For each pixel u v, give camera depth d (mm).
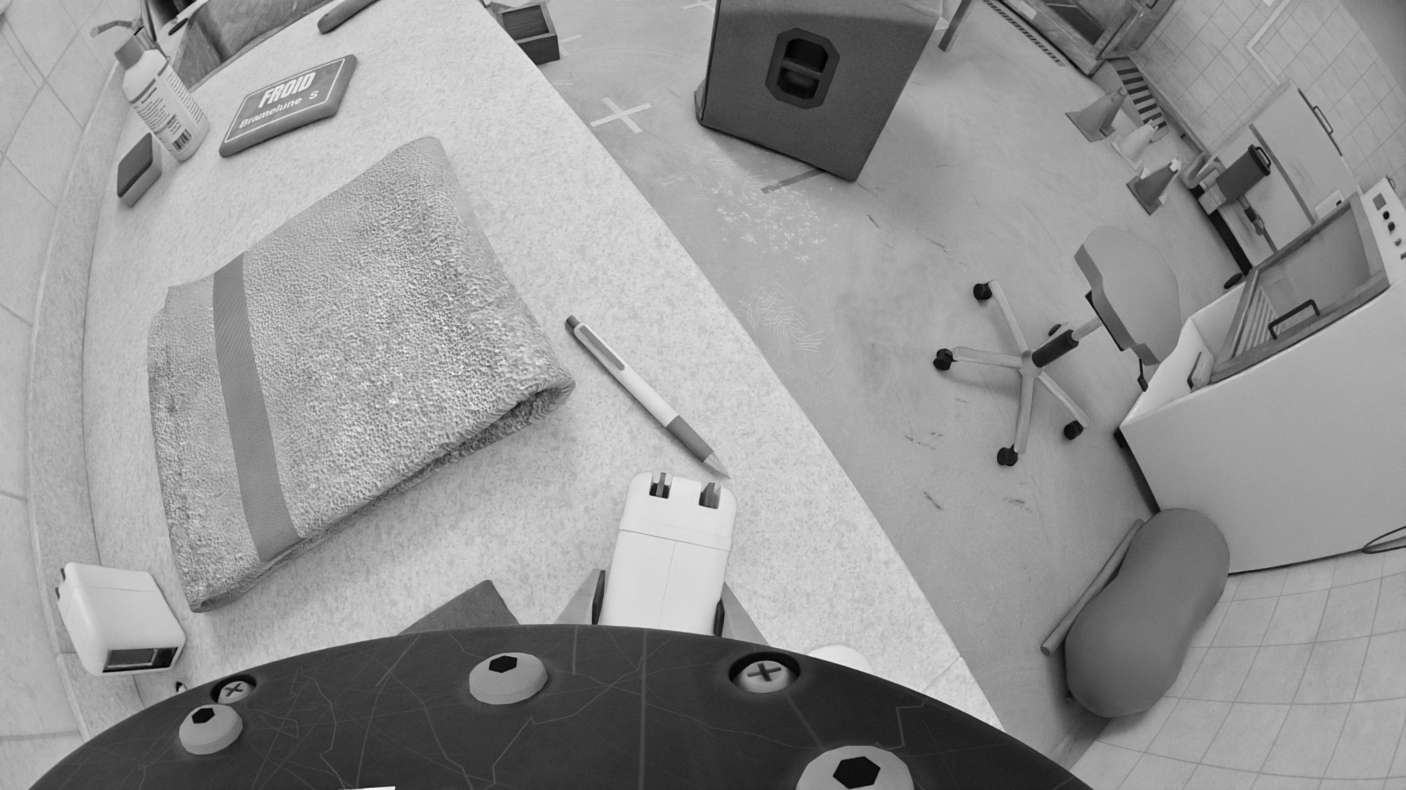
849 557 298
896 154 1598
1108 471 1318
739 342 333
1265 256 1584
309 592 261
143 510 254
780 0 1010
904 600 292
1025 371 1273
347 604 262
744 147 1533
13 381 169
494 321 273
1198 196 1890
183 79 438
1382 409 366
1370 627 299
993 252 1511
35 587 144
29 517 160
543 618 274
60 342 241
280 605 255
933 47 1887
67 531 200
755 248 1415
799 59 1217
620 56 1641
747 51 1198
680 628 189
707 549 199
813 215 1471
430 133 370
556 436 305
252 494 241
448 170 319
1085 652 954
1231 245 1812
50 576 161
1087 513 1270
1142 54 2086
